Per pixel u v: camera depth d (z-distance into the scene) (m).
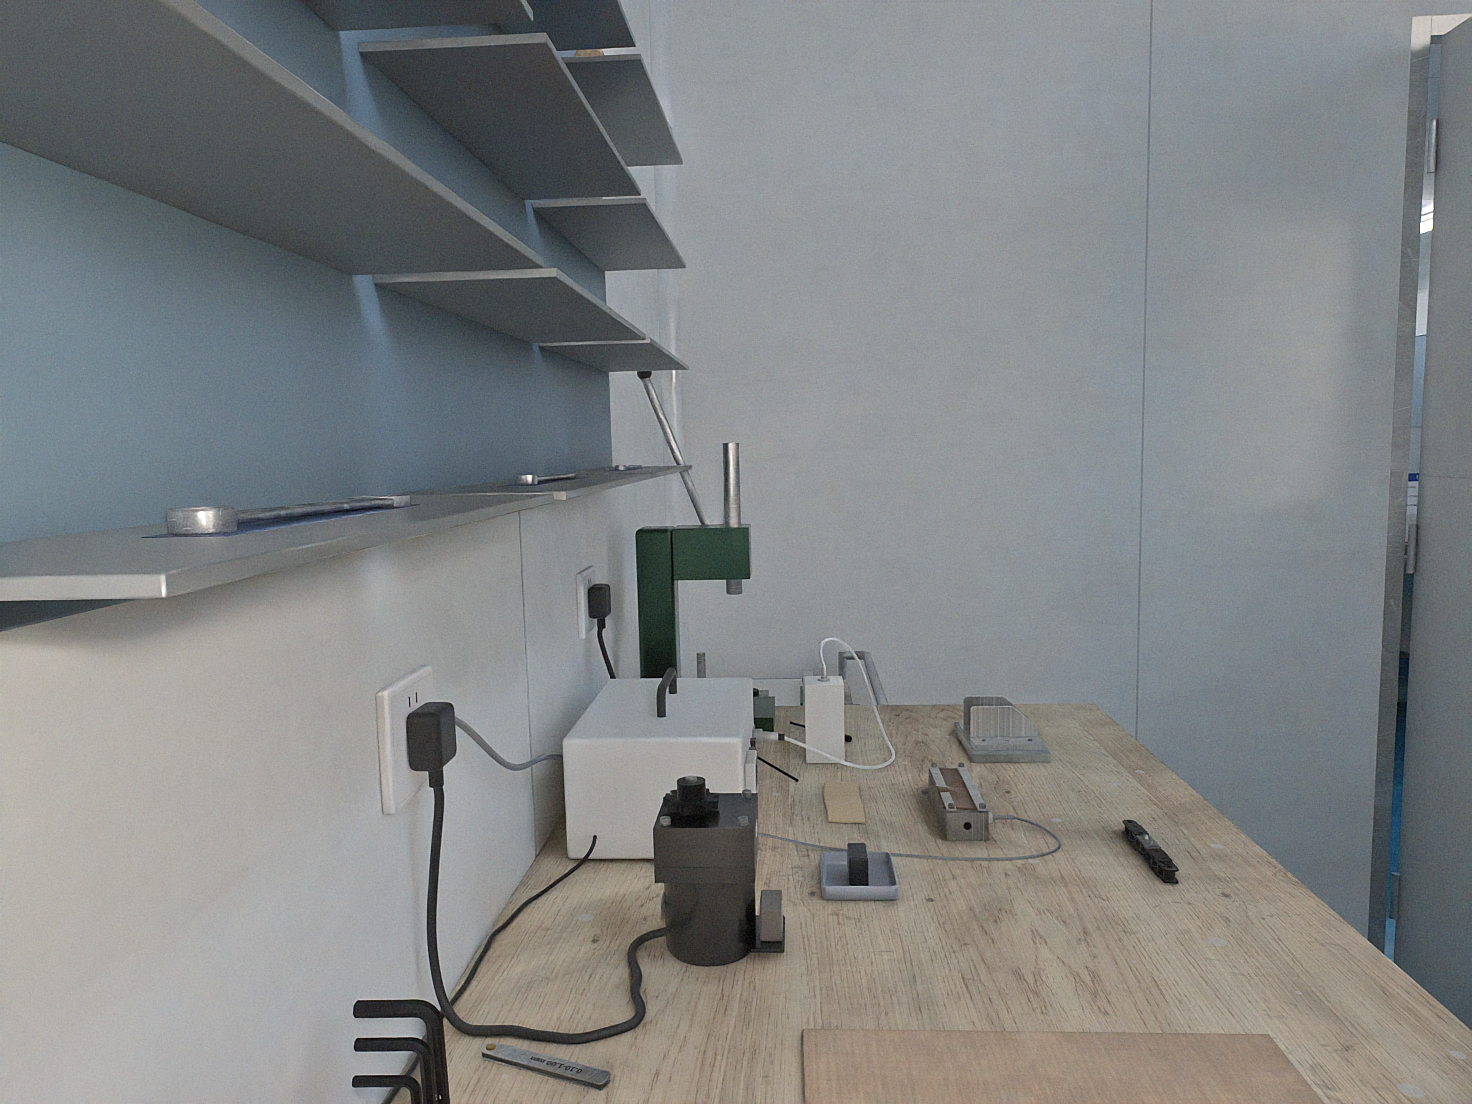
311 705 0.566
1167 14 1.976
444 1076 0.554
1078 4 1.984
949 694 2.155
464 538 0.832
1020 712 1.379
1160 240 2.024
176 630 0.445
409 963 0.701
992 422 2.085
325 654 0.584
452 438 0.773
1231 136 1.994
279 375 0.514
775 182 2.057
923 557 2.125
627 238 1.184
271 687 0.524
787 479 2.124
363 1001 0.555
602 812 0.996
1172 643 2.114
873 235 2.057
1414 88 1.964
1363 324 2.019
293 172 0.380
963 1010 0.730
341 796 0.601
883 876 0.953
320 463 0.557
